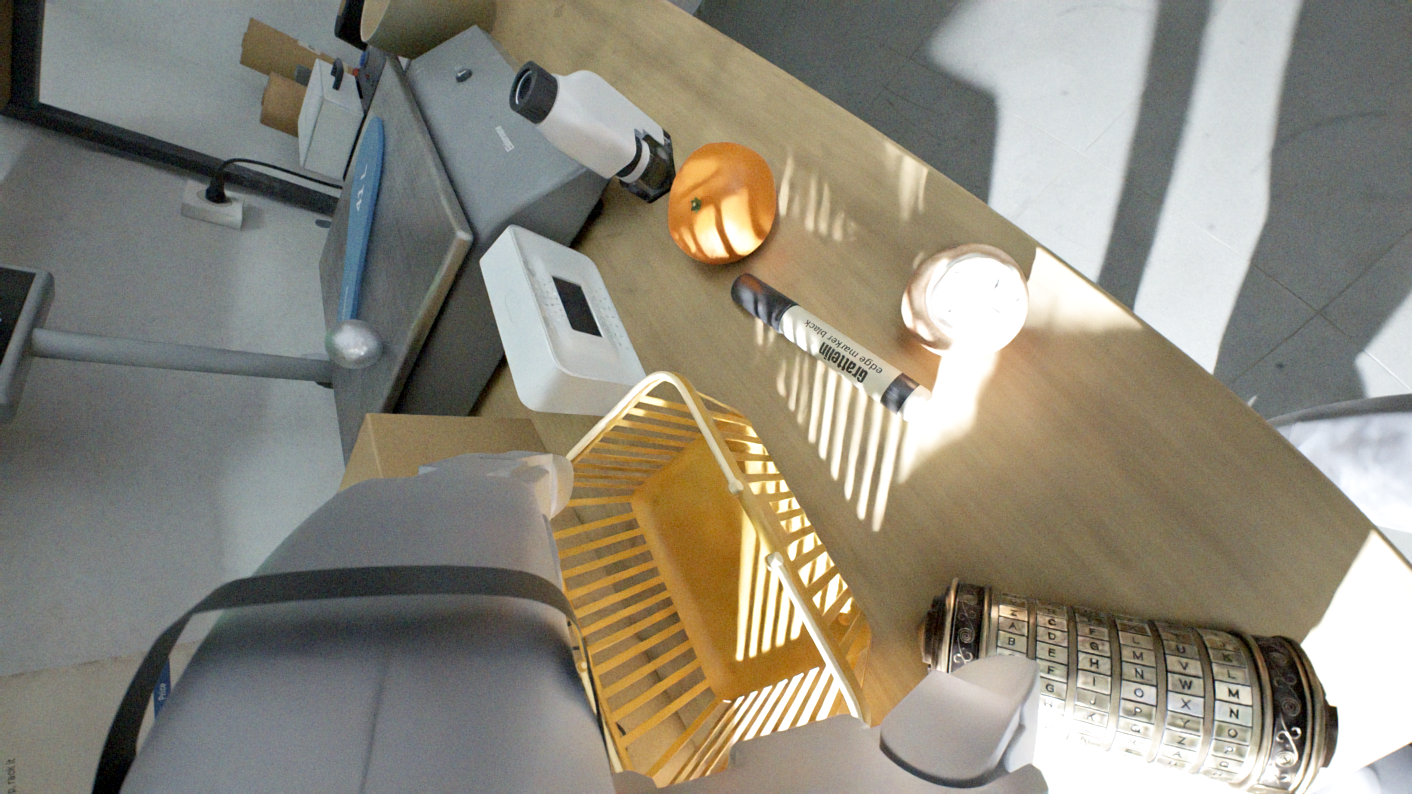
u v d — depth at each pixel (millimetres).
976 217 196
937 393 202
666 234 317
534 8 475
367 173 443
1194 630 127
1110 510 159
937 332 176
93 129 611
